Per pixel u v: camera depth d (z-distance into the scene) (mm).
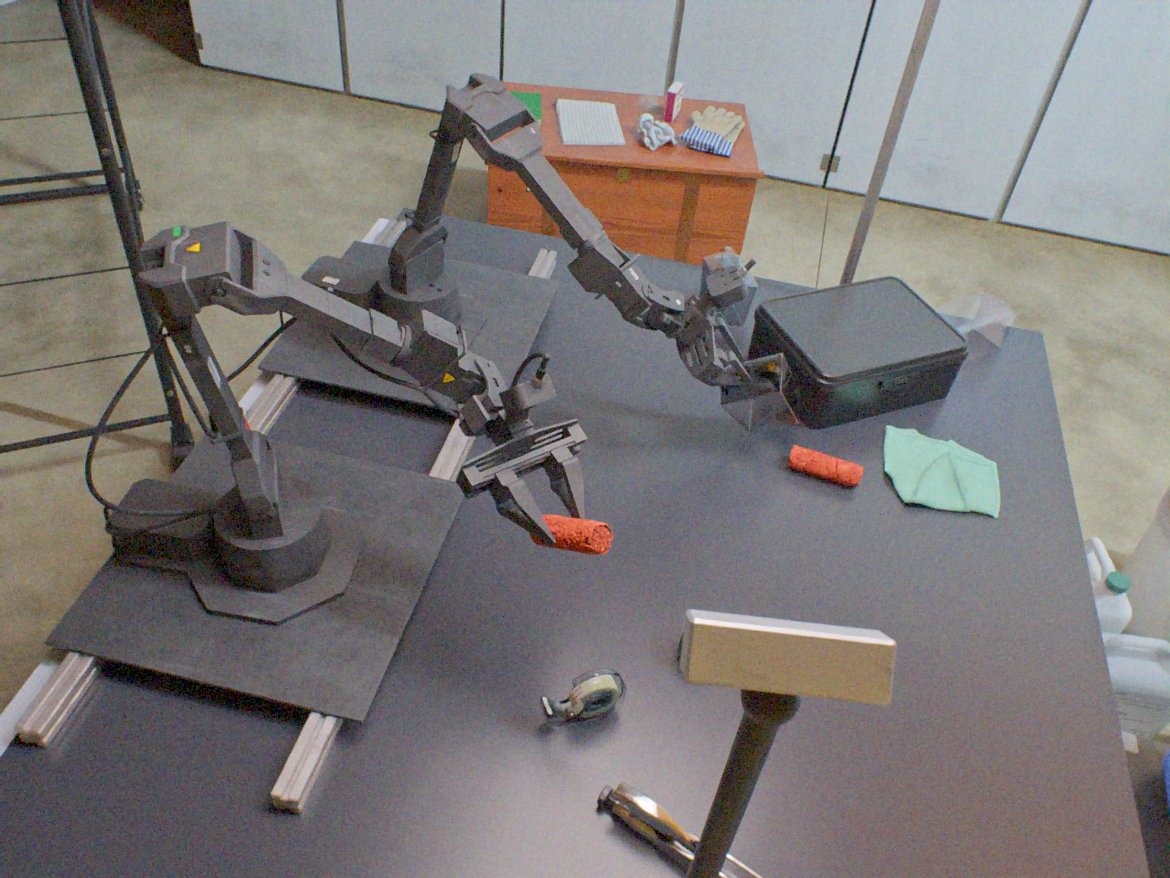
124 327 2697
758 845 1063
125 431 2409
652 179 2802
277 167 3394
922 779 1137
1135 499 2555
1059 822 1113
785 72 3374
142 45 4006
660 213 2875
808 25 3258
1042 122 3283
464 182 3434
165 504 1218
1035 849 1087
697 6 3301
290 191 3288
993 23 3123
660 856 1044
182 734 1096
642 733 1148
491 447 1473
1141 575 2139
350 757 1094
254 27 3728
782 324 1589
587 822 1064
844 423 1585
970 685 1238
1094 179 3364
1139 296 3283
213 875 989
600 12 3389
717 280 1333
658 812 1025
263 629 1163
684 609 1285
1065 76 3174
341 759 1092
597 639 1239
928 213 3569
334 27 3653
